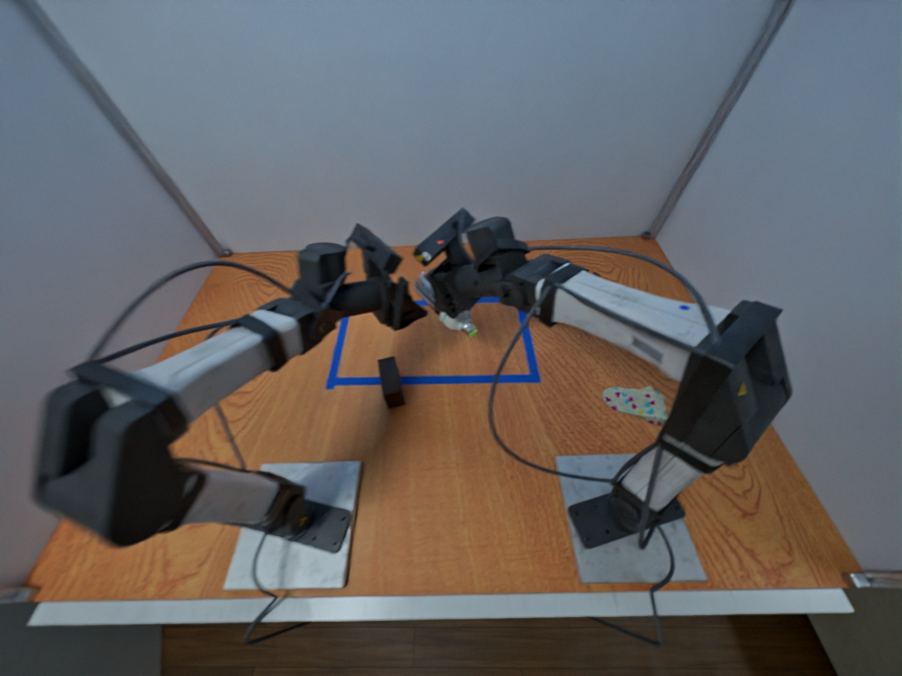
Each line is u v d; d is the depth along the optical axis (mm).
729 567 550
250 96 738
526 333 856
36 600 561
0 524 551
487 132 808
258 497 443
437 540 590
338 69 701
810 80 593
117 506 254
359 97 743
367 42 665
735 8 633
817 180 587
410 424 721
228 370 345
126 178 787
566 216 1007
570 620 1131
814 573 541
